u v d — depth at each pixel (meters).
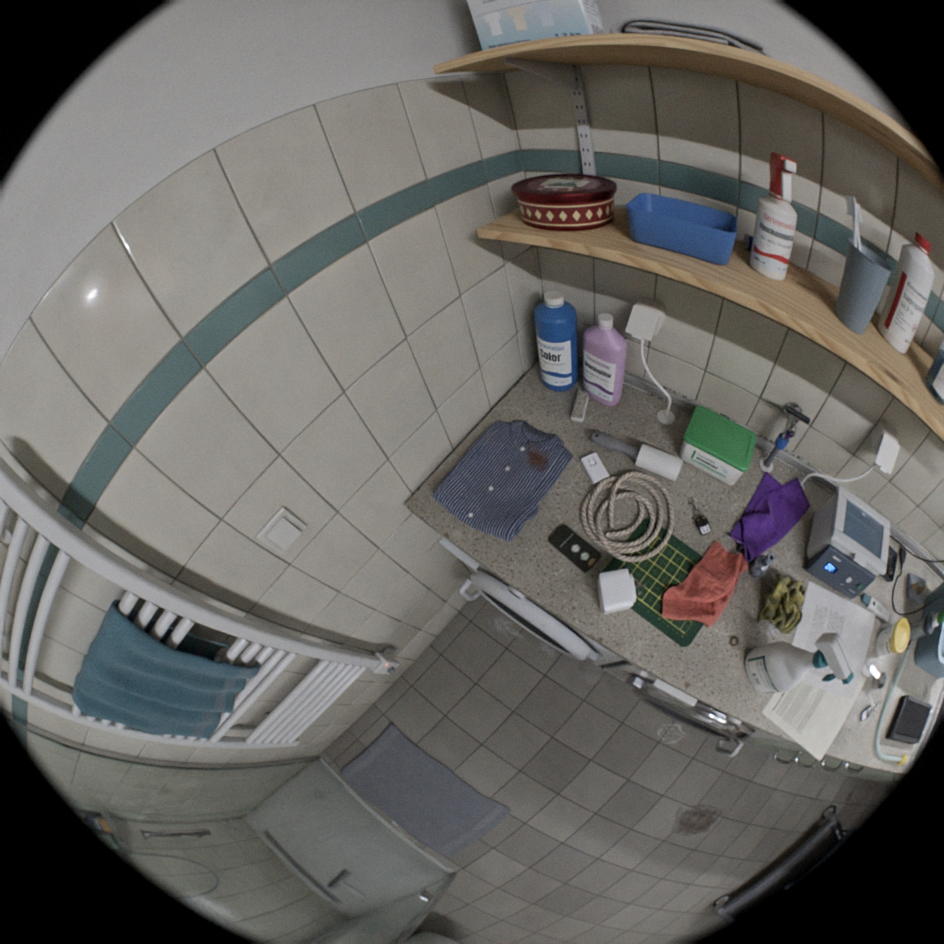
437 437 0.844
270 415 0.490
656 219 0.383
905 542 0.367
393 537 0.877
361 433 0.657
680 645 0.514
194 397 0.377
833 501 0.466
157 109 0.125
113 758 0.227
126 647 0.274
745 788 0.612
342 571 0.776
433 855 0.746
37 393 0.164
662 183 0.458
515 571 0.686
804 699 0.335
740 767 0.702
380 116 0.360
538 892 0.531
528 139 0.546
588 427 0.852
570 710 1.128
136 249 0.223
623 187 0.519
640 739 0.968
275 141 0.282
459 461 0.842
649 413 0.836
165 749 0.415
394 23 0.241
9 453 0.130
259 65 0.181
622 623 0.575
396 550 0.912
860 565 0.369
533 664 1.284
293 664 0.758
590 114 0.423
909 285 0.142
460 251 0.632
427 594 1.170
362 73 0.290
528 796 0.914
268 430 0.498
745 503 0.636
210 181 0.252
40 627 0.135
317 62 0.233
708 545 0.612
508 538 0.703
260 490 0.525
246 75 0.182
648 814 0.717
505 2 0.193
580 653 0.822
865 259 0.178
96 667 0.219
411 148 0.433
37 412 0.169
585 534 0.699
